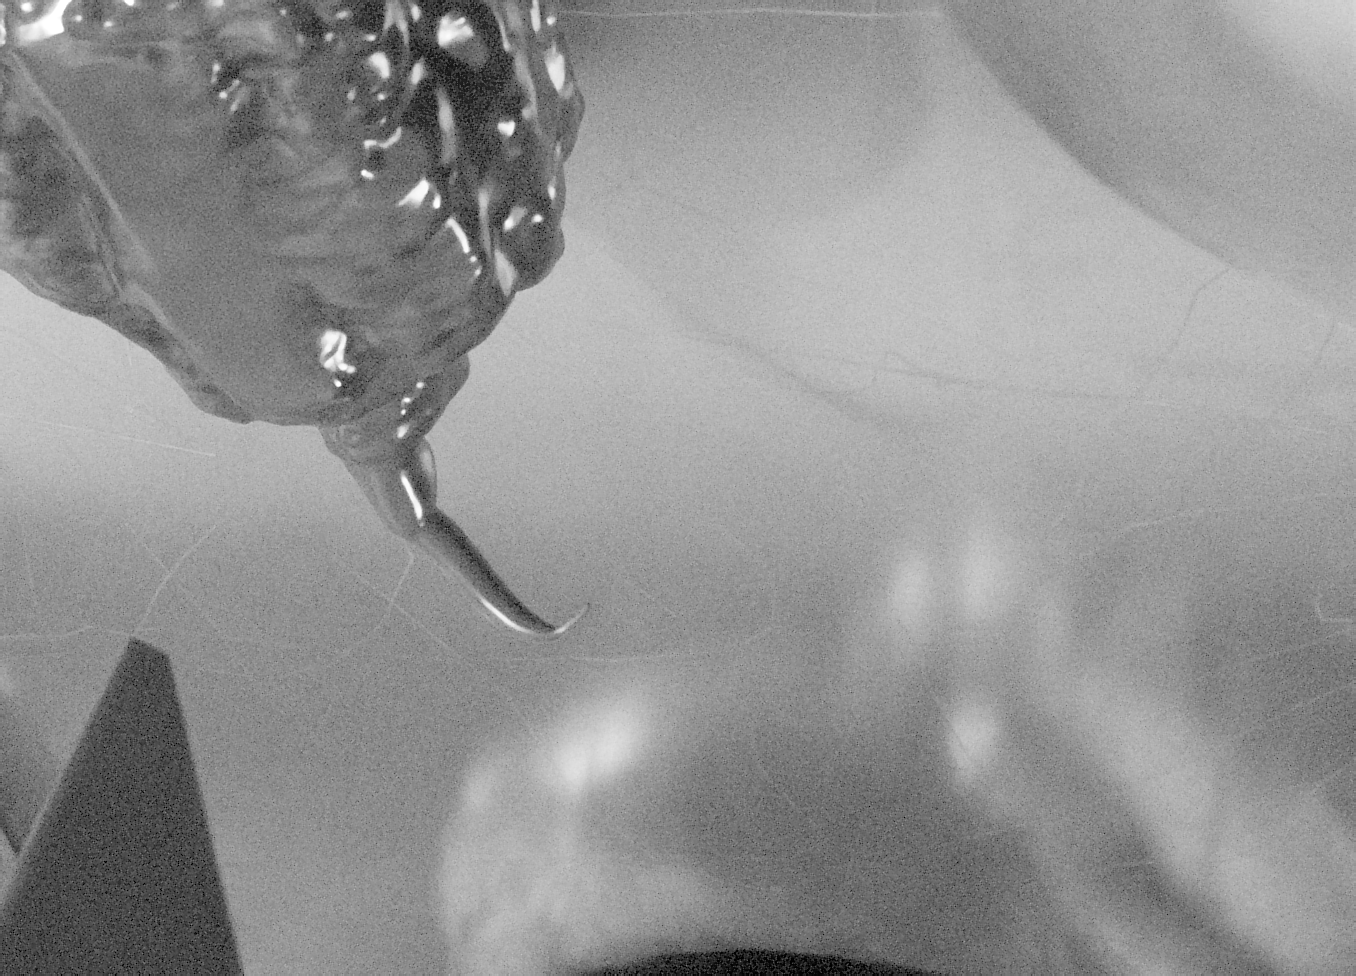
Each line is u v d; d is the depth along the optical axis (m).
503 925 0.219
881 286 0.146
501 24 0.112
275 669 0.195
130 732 0.068
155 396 0.172
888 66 0.133
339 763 0.204
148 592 0.191
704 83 0.137
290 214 0.111
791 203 0.143
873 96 0.135
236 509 0.180
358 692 0.195
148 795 0.065
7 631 0.201
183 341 0.119
